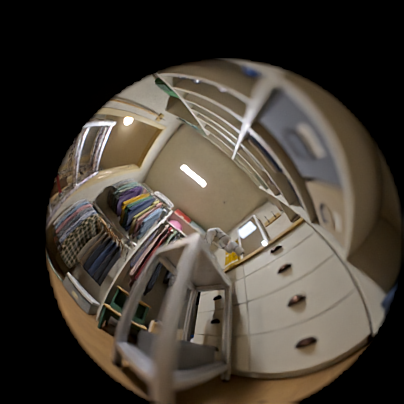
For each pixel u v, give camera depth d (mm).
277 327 333
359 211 107
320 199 280
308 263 423
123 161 1281
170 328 160
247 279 697
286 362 156
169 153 1434
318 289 305
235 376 216
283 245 632
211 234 973
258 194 1956
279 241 680
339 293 205
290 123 113
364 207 94
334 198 188
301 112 54
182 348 188
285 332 286
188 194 1995
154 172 1641
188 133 1212
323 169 156
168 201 1858
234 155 967
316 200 317
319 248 408
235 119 345
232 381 159
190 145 1379
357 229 140
